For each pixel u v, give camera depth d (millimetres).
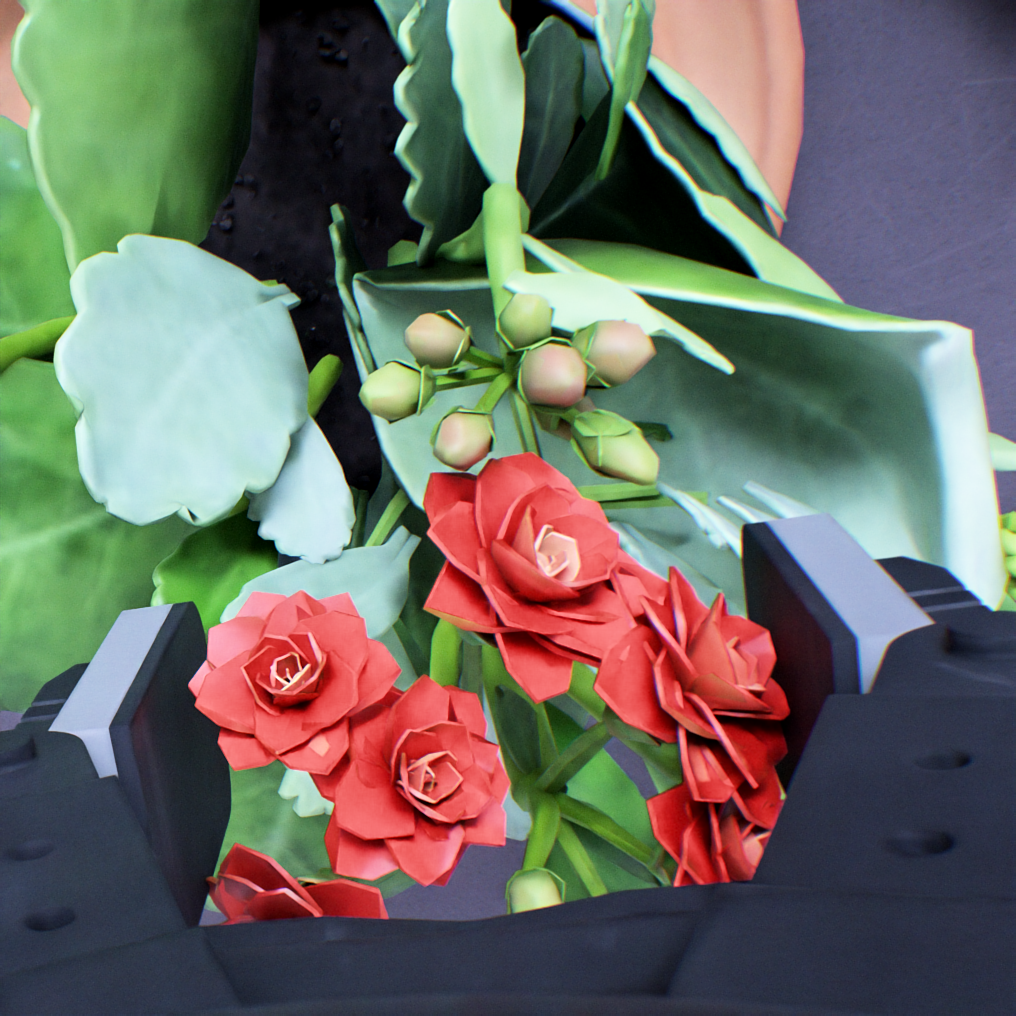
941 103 322
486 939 81
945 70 319
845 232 337
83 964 69
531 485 138
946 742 78
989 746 77
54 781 112
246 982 82
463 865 432
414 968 80
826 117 326
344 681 130
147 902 79
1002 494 363
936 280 340
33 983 68
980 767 75
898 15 315
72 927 78
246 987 82
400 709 134
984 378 350
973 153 326
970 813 71
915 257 338
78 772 113
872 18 315
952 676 98
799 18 317
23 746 116
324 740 130
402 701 134
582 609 133
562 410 134
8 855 88
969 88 320
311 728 130
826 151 329
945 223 334
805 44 319
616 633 131
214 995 64
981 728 79
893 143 327
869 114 324
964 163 328
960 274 339
